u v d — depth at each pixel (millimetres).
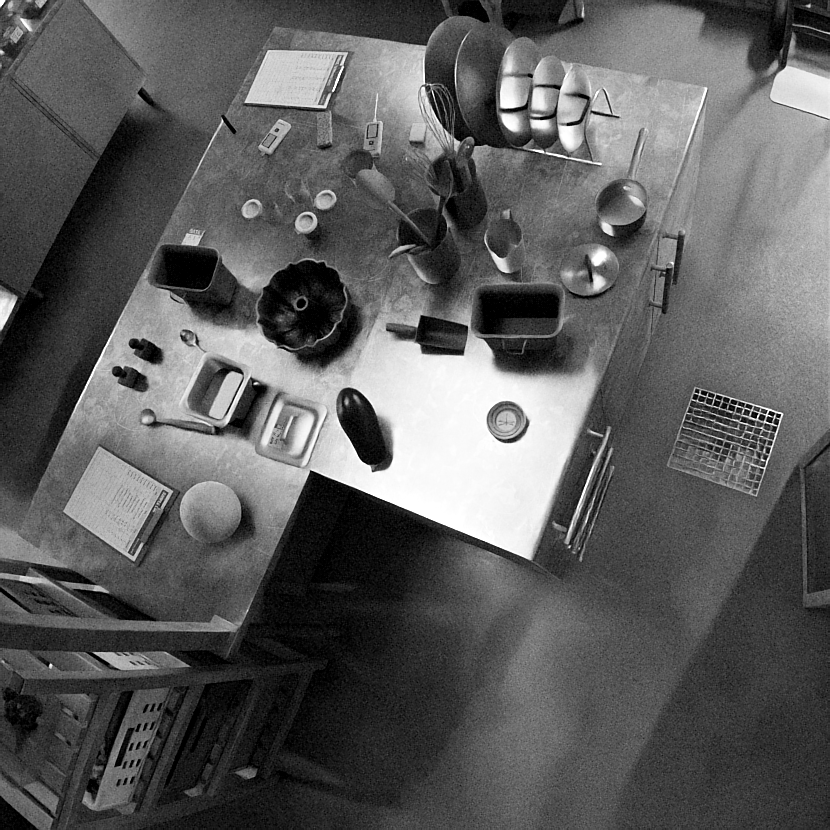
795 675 2151
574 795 2220
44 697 1487
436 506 1666
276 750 2353
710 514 2355
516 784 2274
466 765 2329
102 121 3270
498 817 2258
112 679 1437
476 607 2464
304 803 2423
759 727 2136
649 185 1755
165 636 1507
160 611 1828
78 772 1422
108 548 1919
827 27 2713
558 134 1718
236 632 1752
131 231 3355
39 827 1395
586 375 1662
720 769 2130
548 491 1609
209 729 1999
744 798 2083
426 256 1693
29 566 1988
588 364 1668
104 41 3087
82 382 3179
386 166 2035
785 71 2723
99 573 1905
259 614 2659
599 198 1734
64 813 1403
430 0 3289
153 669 1612
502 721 2340
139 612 2216
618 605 2349
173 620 1811
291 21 3483
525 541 1591
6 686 1512
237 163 2181
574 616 2374
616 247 1732
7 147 2836
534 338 1584
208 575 1821
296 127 2161
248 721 2090
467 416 1709
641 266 1702
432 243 1745
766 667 2182
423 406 1745
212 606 1795
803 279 2488
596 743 2249
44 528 1993
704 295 2565
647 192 1752
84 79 3077
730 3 2858
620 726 2245
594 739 2254
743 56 2794
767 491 2328
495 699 2365
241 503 1854
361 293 1939
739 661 2209
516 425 1661
